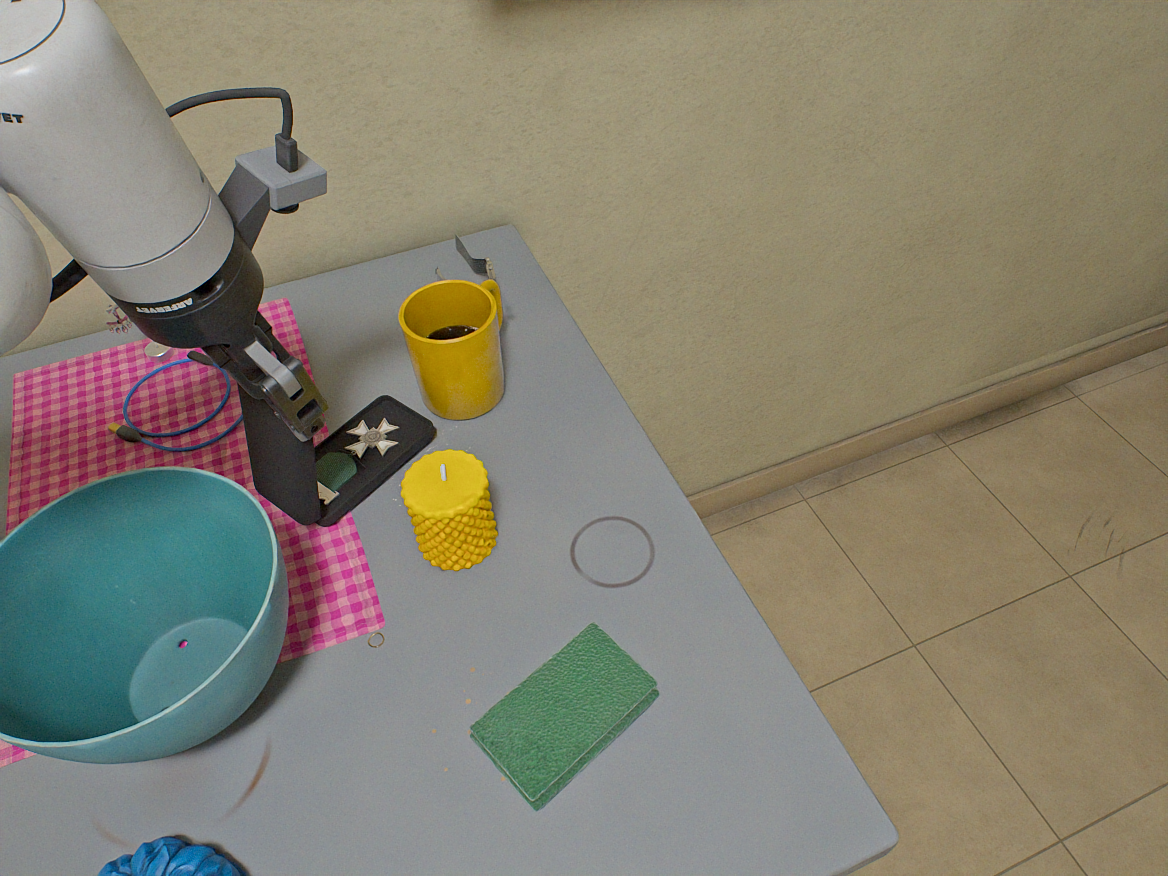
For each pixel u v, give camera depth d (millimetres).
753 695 554
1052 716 1281
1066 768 1230
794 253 1138
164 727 437
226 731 547
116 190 357
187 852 472
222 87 705
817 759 526
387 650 582
